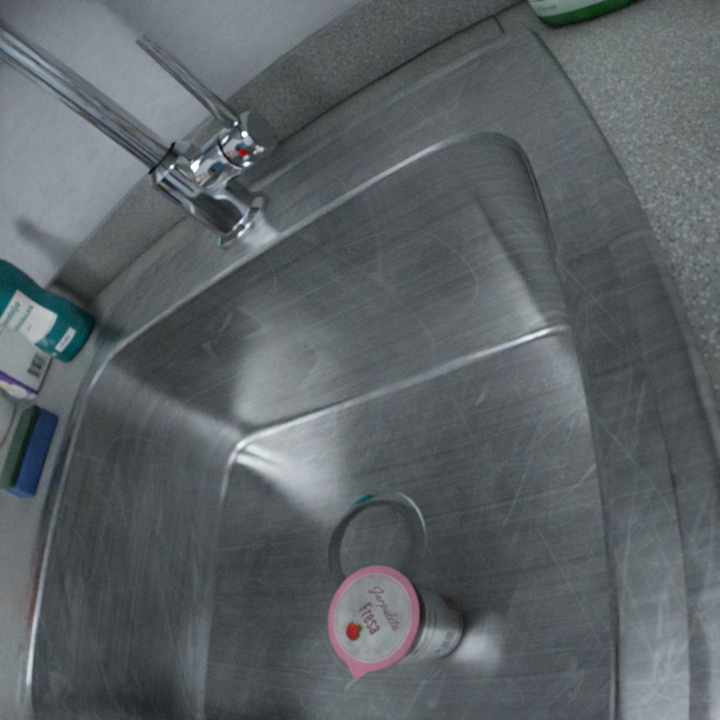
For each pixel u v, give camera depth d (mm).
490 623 296
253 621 421
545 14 250
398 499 391
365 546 390
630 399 139
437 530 357
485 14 316
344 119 371
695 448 118
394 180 290
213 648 434
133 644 390
